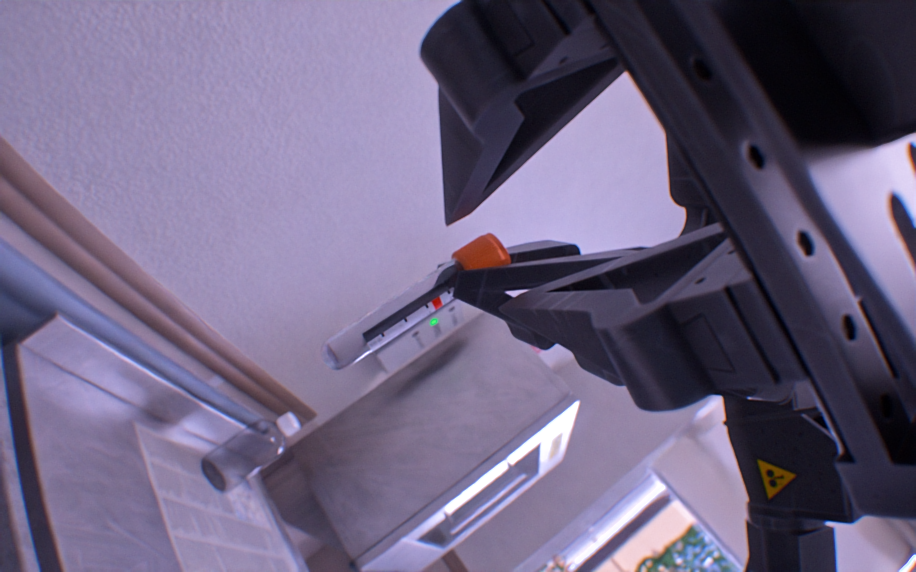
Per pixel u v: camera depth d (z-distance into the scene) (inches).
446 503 36.59
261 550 25.00
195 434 27.12
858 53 2.06
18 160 14.66
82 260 18.46
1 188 14.76
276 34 17.69
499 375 41.52
